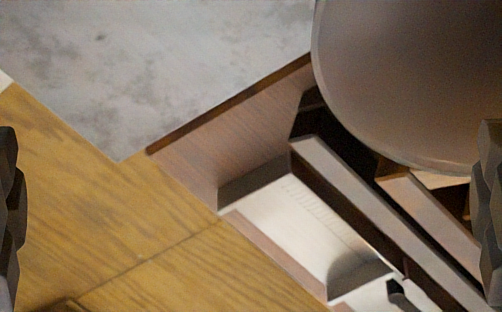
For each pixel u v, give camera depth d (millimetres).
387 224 682
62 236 2067
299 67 644
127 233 2063
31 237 2067
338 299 752
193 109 634
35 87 622
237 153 688
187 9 588
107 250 2093
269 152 688
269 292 2178
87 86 622
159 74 617
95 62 611
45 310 2200
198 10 589
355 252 745
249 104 662
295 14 591
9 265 151
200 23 594
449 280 715
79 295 2177
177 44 603
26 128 1891
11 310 153
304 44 604
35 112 1868
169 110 634
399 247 746
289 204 715
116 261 2114
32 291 2167
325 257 748
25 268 2123
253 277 2148
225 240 2079
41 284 2154
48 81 620
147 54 608
